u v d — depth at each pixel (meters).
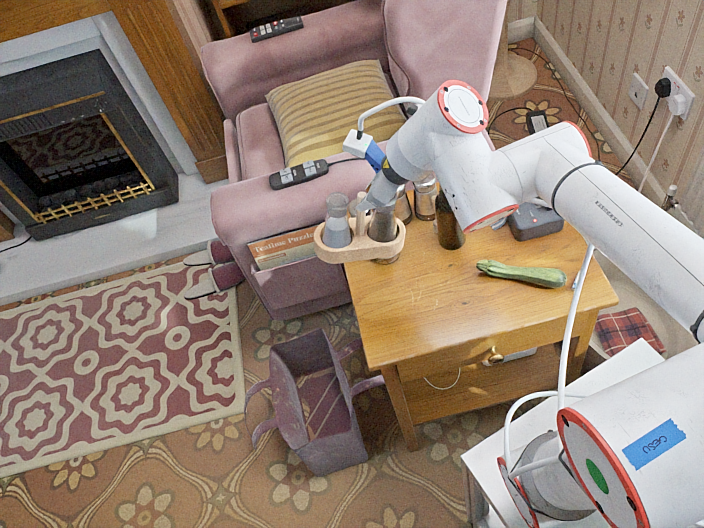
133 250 2.196
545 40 2.444
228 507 1.626
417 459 1.607
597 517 0.953
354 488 1.593
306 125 1.605
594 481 0.479
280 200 1.395
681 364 0.465
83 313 2.117
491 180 0.731
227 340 1.936
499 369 1.525
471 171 0.733
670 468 0.413
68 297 2.175
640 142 1.843
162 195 2.242
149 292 2.117
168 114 2.133
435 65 1.253
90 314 2.108
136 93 2.077
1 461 1.830
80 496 1.724
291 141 1.596
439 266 1.216
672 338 1.642
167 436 1.784
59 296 2.186
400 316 1.164
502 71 2.379
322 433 1.697
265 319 1.967
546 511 0.768
